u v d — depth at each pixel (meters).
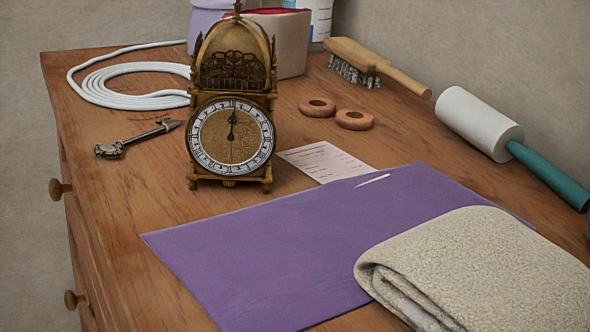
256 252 0.465
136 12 0.970
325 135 0.680
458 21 0.772
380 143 0.672
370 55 0.838
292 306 0.411
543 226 0.537
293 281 0.436
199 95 0.509
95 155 0.592
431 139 0.694
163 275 0.434
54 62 0.838
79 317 1.176
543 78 0.659
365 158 0.635
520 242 0.442
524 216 0.551
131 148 0.613
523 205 0.570
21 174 0.998
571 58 0.620
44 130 0.985
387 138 0.686
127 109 0.697
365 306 0.422
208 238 0.475
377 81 0.834
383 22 0.921
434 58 0.826
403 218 0.527
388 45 0.919
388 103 0.788
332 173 0.596
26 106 0.953
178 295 0.416
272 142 0.527
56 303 1.138
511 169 0.640
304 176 0.589
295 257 0.463
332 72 0.884
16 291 1.087
